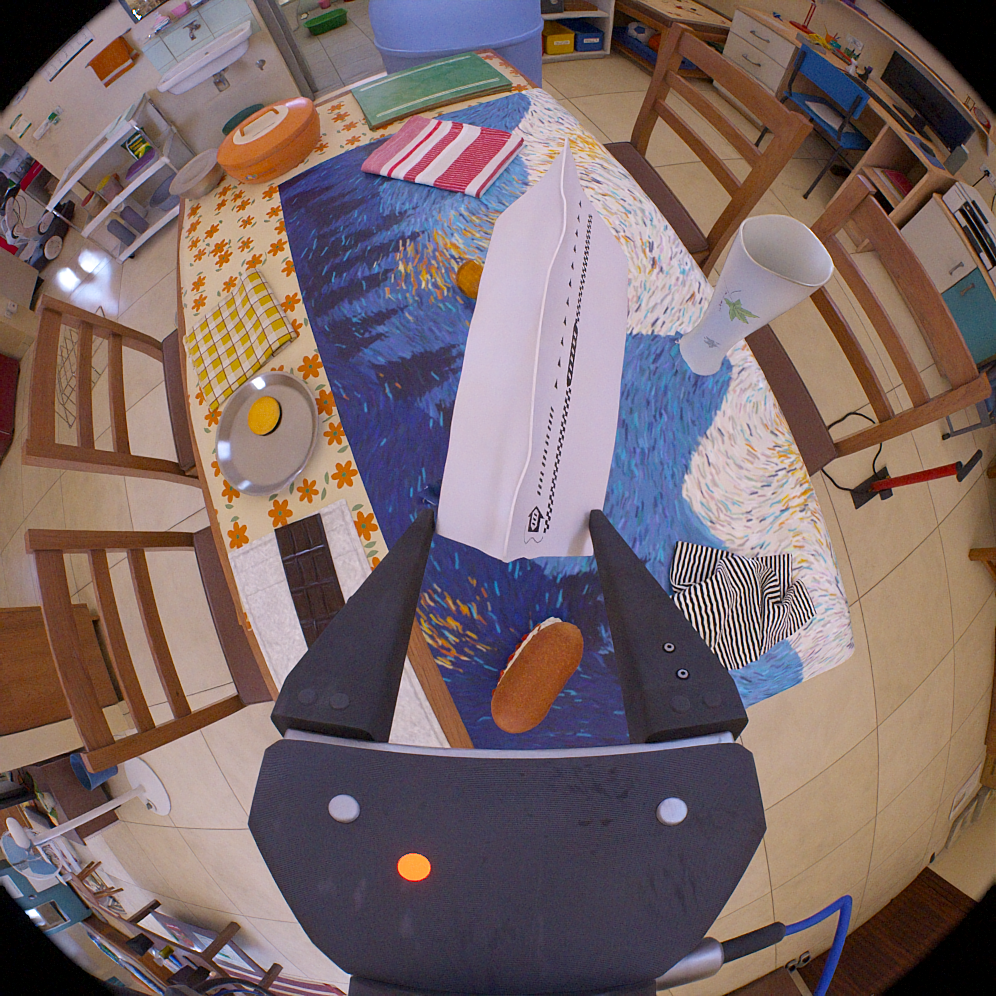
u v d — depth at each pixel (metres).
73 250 1.679
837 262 0.586
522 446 0.114
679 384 0.543
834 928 0.921
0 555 1.480
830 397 1.260
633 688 0.096
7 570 1.461
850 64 0.618
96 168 0.997
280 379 0.570
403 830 0.060
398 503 0.551
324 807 0.063
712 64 0.505
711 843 0.054
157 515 1.379
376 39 0.670
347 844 0.057
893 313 1.268
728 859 0.051
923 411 0.535
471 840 0.059
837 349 1.274
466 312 0.571
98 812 0.869
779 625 0.477
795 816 1.107
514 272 0.140
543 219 0.122
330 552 0.548
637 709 0.091
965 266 0.746
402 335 0.574
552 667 0.449
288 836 0.056
